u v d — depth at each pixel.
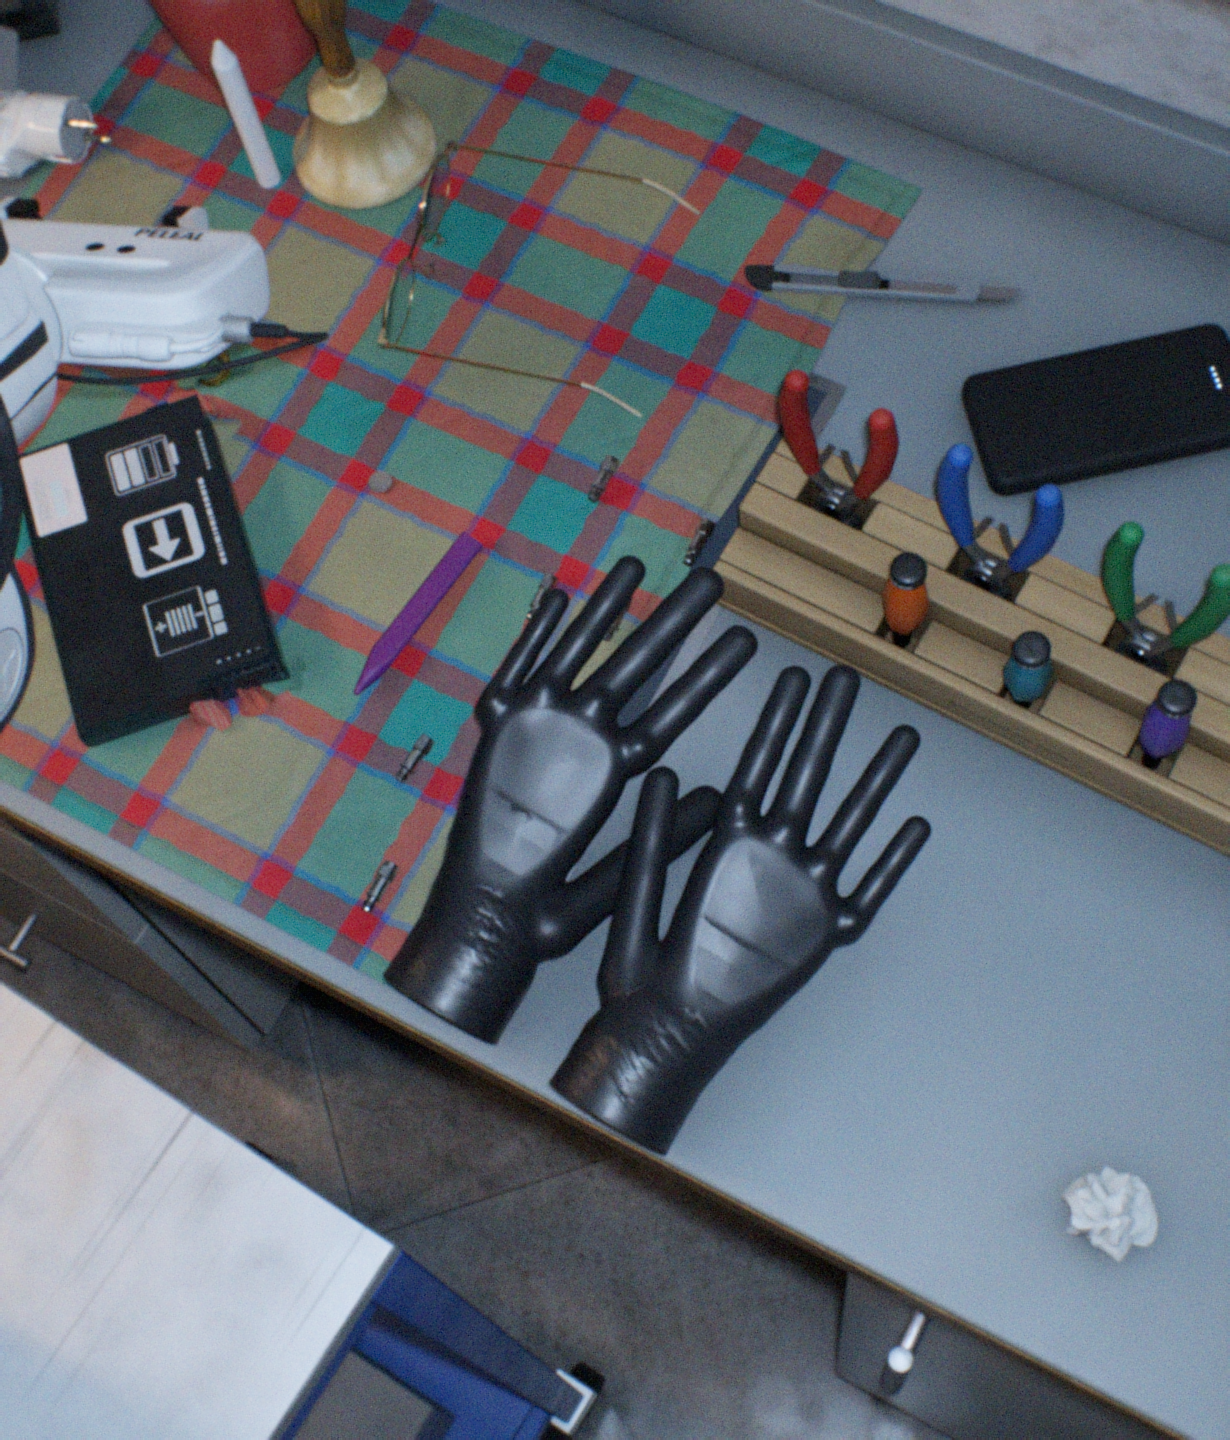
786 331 1.085
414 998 0.903
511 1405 1.520
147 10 1.212
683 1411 1.717
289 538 1.063
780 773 0.990
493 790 0.926
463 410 1.084
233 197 1.151
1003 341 1.072
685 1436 1.709
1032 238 1.095
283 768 1.013
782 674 0.918
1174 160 1.046
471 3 1.192
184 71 1.190
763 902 0.901
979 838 0.969
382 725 1.017
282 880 0.990
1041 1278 0.889
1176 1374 0.869
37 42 1.210
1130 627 0.925
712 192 1.124
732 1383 1.722
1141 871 0.955
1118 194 1.091
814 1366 1.722
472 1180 1.808
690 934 0.899
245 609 1.025
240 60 1.141
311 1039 1.870
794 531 0.975
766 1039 0.940
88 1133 0.924
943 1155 0.913
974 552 0.946
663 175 1.131
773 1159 0.919
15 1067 0.939
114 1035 1.888
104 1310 0.893
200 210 0.940
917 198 1.112
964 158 1.119
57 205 1.160
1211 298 1.071
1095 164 1.080
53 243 0.888
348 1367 1.443
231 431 1.087
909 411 1.061
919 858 0.967
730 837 0.905
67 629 1.029
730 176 1.127
